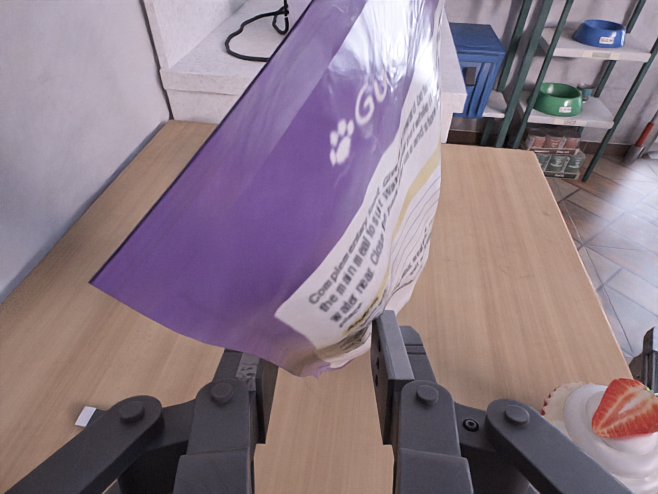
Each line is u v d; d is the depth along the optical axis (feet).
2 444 0.832
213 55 1.915
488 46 4.970
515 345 1.028
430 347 1.019
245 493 0.218
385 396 0.348
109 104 1.519
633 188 6.156
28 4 1.132
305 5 1.778
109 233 1.298
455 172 1.595
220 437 0.273
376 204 0.319
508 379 0.960
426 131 0.380
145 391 0.920
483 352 1.011
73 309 1.080
